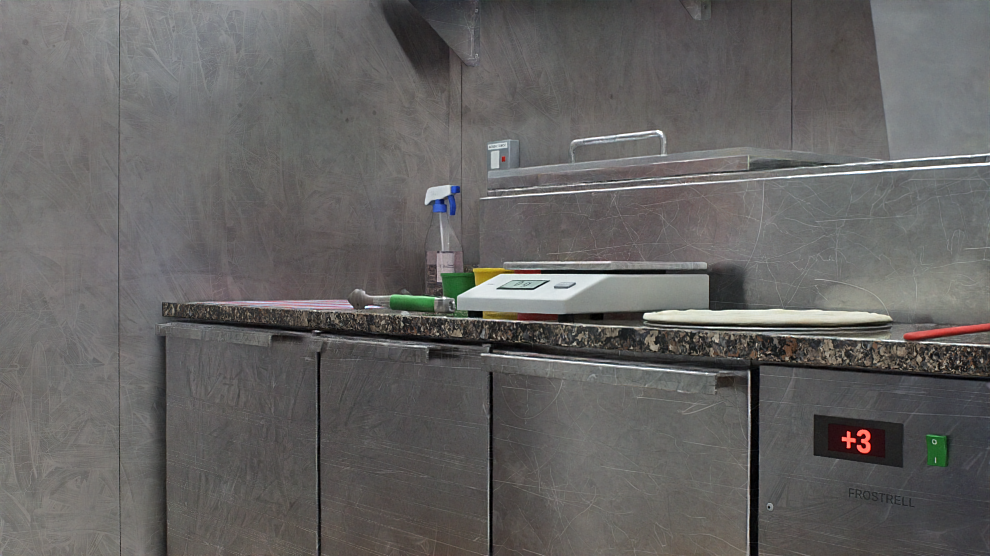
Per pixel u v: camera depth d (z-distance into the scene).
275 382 2.251
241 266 2.772
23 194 2.478
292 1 2.844
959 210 1.566
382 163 2.996
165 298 2.664
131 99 2.614
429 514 1.880
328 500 2.109
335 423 2.090
